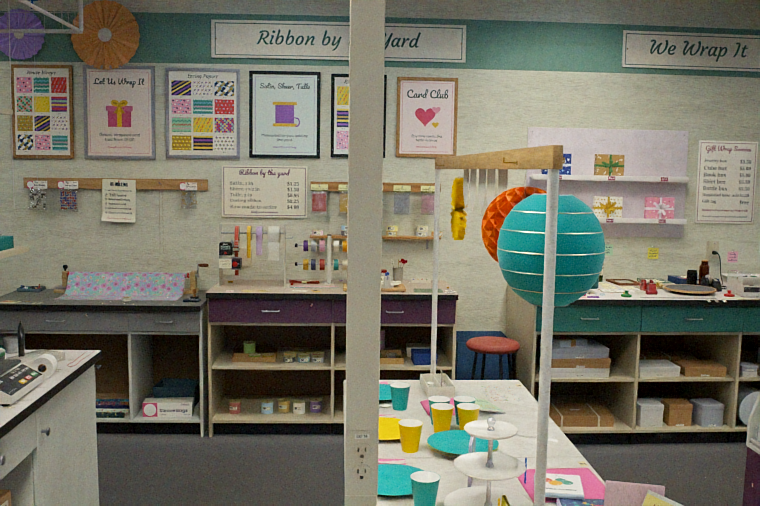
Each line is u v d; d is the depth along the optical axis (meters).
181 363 5.190
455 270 5.220
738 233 5.287
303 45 4.996
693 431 4.643
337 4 4.990
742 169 5.231
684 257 5.287
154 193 5.068
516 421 2.789
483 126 5.122
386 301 4.646
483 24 5.048
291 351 4.943
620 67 5.122
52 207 5.046
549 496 2.094
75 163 5.022
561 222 1.498
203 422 4.702
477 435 1.975
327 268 4.974
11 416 2.371
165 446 4.534
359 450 1.359
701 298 4.535
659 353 5.094
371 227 1.316
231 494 3.882
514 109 5.120
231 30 4.964
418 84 5.063
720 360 4.814
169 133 5.021
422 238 5.089
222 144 5.046
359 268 1.323
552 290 1.474
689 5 5.098
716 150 5.208
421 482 2.001
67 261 5.089
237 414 4.814
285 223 5.131
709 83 5.162
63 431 2.883
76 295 4.853
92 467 3.227
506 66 5.086
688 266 5.296
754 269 5.321
